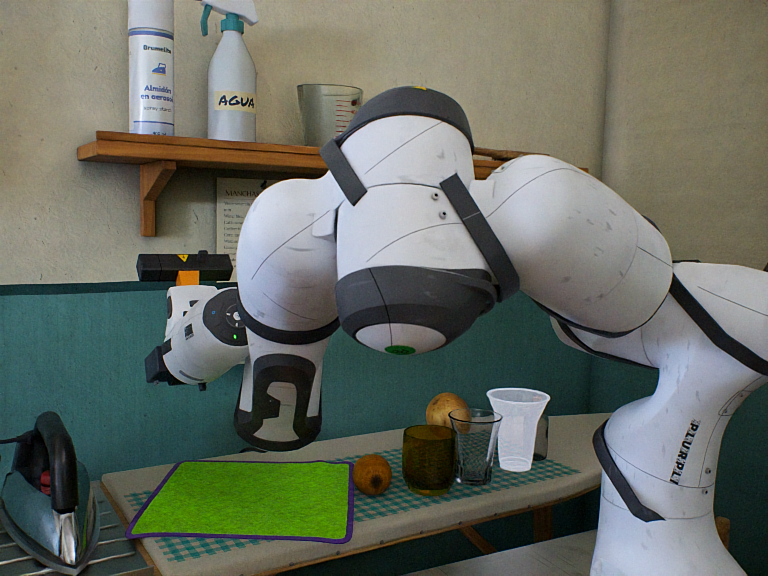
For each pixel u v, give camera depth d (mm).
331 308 679
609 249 565
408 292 520
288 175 1271
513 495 1062
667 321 702
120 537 906
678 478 719
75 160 1093
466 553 1564
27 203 1066
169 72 1054
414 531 970
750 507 1385
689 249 1479
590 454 1253
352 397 1381
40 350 1093
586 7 1592
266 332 698
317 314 672
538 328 1610
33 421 1098
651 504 727
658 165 1536
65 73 1075
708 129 1436
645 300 621
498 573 899
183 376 940
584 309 608
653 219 1550
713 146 1428
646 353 732
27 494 895
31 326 1084
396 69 1362
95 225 1116
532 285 579
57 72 1069
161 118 1049
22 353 1081
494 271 547
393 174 549
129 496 1017
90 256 1117
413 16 1370
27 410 1092
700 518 731
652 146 1547
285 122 1259
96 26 1090
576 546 979
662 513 725
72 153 1090
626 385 1624
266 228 596
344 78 1309
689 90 1469
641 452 729
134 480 1079
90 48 1089
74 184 1096
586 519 1735
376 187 550
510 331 1568
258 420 831
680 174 1492
